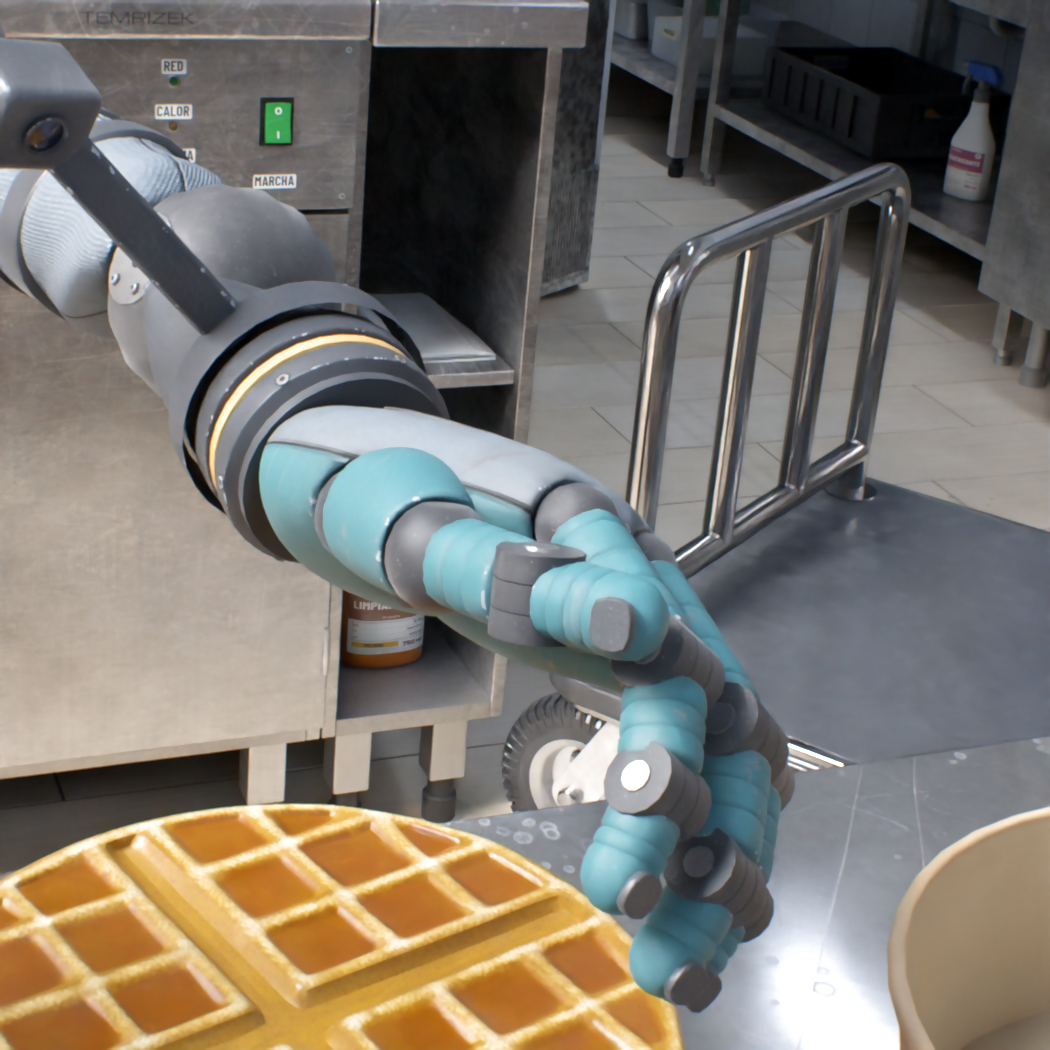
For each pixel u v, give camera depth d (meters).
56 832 2.115
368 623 2.114
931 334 3.901
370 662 2.135
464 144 2.040
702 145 5.182
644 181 4.797
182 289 0.483
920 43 4.939
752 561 2.182
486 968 0.465
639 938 0.364
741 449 2.036
